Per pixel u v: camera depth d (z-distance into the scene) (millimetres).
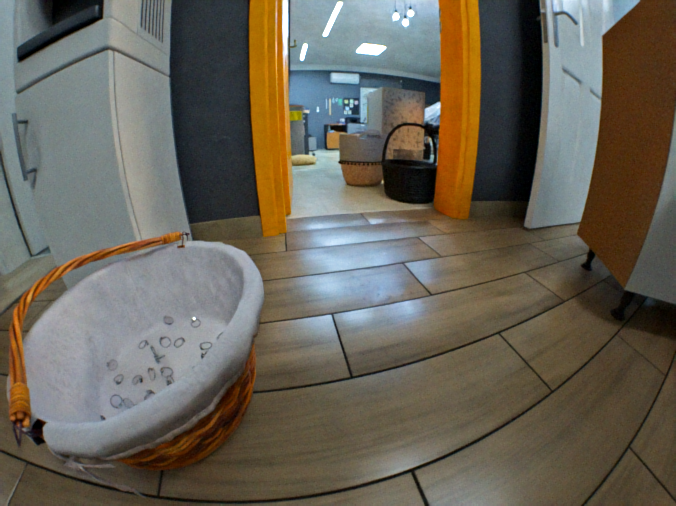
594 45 598
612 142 399
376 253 750
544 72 650
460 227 959
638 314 365
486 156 969
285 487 202
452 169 1008
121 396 246
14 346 102
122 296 342
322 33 3875
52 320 197
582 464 155
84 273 420
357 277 629
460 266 666
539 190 861
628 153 329
